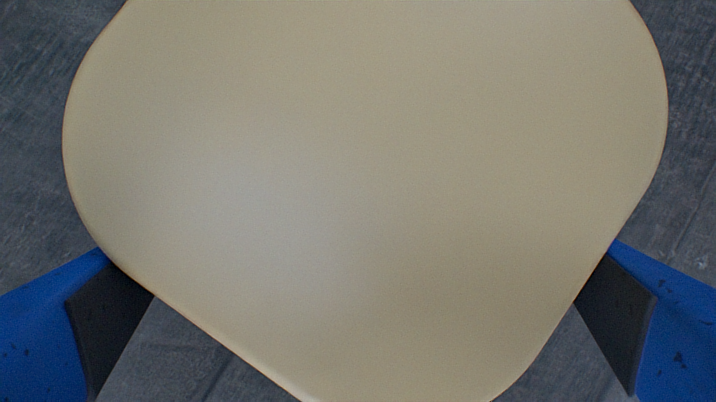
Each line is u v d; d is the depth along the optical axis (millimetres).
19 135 174
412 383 94
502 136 99
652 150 101
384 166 97
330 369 93
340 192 96
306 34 98
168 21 96
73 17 179
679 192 189
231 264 93
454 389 94
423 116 98
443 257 96
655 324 83
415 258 96
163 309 173
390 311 95
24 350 73
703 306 77
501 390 96
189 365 172
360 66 98
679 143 190
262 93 96
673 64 192
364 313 94
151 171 94
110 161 93
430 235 96
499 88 99
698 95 192
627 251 99
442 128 98
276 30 97
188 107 95
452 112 98
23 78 176
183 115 95
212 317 93
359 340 94
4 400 68
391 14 99
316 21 98
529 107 100
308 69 97
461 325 95
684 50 193
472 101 99
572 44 101
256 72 97
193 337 173
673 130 190
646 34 102
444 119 98
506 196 98
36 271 171
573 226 98
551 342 181
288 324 93
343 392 93
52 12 178
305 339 93
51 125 175
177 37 96
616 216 99
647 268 91
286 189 95
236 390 173
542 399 179
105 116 94
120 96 94
